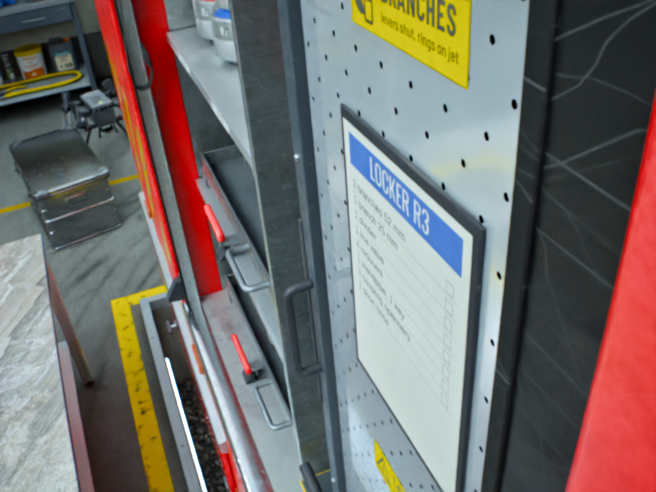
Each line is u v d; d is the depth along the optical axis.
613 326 0.095
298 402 1.086
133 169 4.219
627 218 0.100
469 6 0.336
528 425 0.148
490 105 0.345
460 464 0.512
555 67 0.106
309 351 1.034
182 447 2.287
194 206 1.572
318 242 0.735
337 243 0.685
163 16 1.319
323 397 0.902
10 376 1.704
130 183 4.064
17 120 5.106
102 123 4.212
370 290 0.606
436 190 0.423
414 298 0.509
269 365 1.402
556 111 0.109
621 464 0.101
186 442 2.305
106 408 2.541
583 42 0.098
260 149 0.820
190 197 1.556
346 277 0.688
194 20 1.351
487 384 0.440
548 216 0.119
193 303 1.693
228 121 0.930
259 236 1.201
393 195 0.492
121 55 1.328
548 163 0.115
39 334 1.838
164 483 2.236
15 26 4.654
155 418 2.482
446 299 0.453
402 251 0.506
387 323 0.586
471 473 0.508
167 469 2.284
